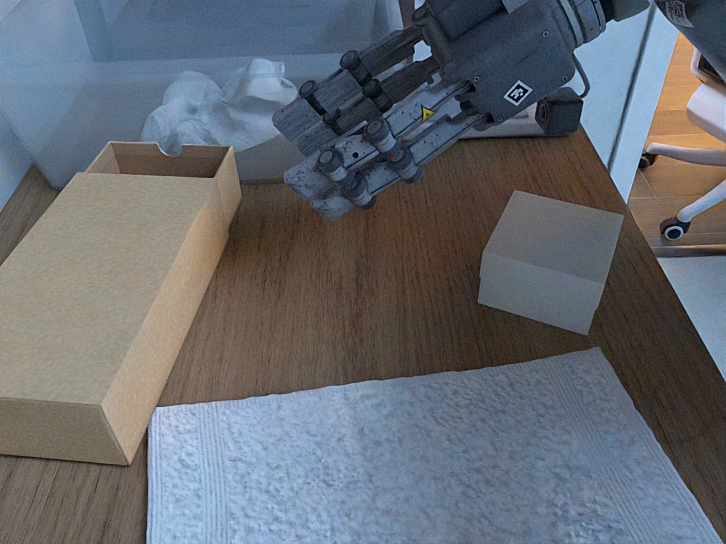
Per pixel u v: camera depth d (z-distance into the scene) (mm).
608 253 436
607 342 444
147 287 407
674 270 1819
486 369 424
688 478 366
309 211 566
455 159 622
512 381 416
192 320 465
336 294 487
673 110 2499
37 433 365
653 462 369
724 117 1682
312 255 522
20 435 369
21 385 350
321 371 432
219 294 490
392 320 465
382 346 447
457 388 412
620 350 438
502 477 366
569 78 368
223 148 544
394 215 558
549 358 429
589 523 345
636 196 2087
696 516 346
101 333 378
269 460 378
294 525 348
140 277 414
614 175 1605
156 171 568
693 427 391
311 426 395
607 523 344
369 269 507
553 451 377
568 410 398
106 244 441
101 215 467
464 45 359
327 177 387
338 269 508
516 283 445
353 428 393
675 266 1831
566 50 356
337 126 448
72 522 357
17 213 576
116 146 555
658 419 396
